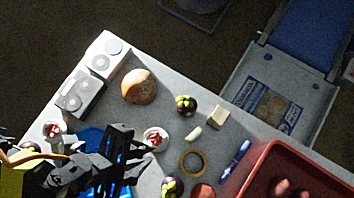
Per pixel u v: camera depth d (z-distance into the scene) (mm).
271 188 641
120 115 723
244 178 679
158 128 674
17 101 1540
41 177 342
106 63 719
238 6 1695
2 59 1609
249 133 709
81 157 397
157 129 669
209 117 720
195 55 1610
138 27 1660
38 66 1596
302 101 1116
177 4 1701
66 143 446
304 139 1076
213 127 702
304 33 1181
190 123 716
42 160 364
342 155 1453
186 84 745
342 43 1156
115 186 436
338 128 1491
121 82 747
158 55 1611
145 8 1694
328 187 669
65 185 345
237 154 683
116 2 1706
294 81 1139
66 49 1623
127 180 464
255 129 711
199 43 1630
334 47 1163
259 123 716
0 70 1591
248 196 665
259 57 1168
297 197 634
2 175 345
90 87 702
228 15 1678
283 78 1143
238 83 1138
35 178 336
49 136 669
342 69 1126
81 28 1659
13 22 1674
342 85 1137
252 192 668
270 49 1178
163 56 1610
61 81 1571
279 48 1186
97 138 705
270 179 676
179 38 1640
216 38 1638
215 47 1623
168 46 1626
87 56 725
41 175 345
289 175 678
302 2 1222
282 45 1175
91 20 1673
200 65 1593
